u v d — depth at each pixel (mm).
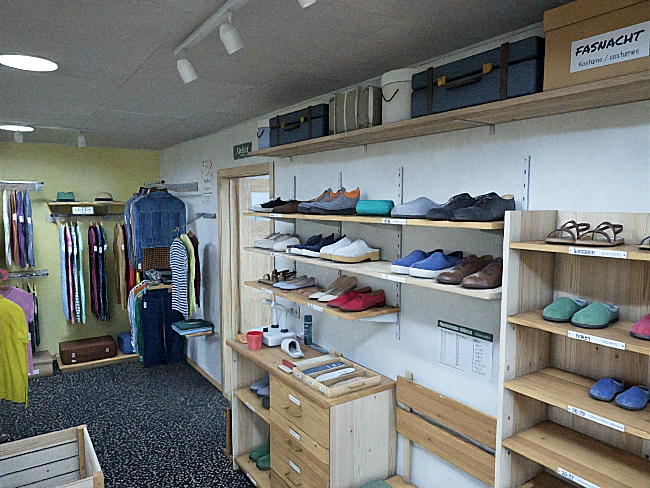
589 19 1296
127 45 1941
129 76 2421
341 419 2195
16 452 2055
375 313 2262
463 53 1969
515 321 1494
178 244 4372
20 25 1724
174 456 3342
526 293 1574
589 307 1417
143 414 4001
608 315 1399
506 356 1538
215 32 1791
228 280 4362
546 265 1629
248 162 3749
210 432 3691
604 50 1268
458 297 2059
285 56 2082
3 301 3025
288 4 1534
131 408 4117
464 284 1606
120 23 1702
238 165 3911
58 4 1539
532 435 1590
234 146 3950
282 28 1747
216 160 4308
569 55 1346
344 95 2263
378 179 2458
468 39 1860
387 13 1607
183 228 4458
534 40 1419
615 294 1497
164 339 4911
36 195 5162
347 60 2140
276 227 3416
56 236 5301
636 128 1448
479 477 1940
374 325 2548
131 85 2606
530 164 1745
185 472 3144
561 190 1653
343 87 2634
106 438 3594
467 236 2001
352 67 2251
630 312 1463
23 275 4856
